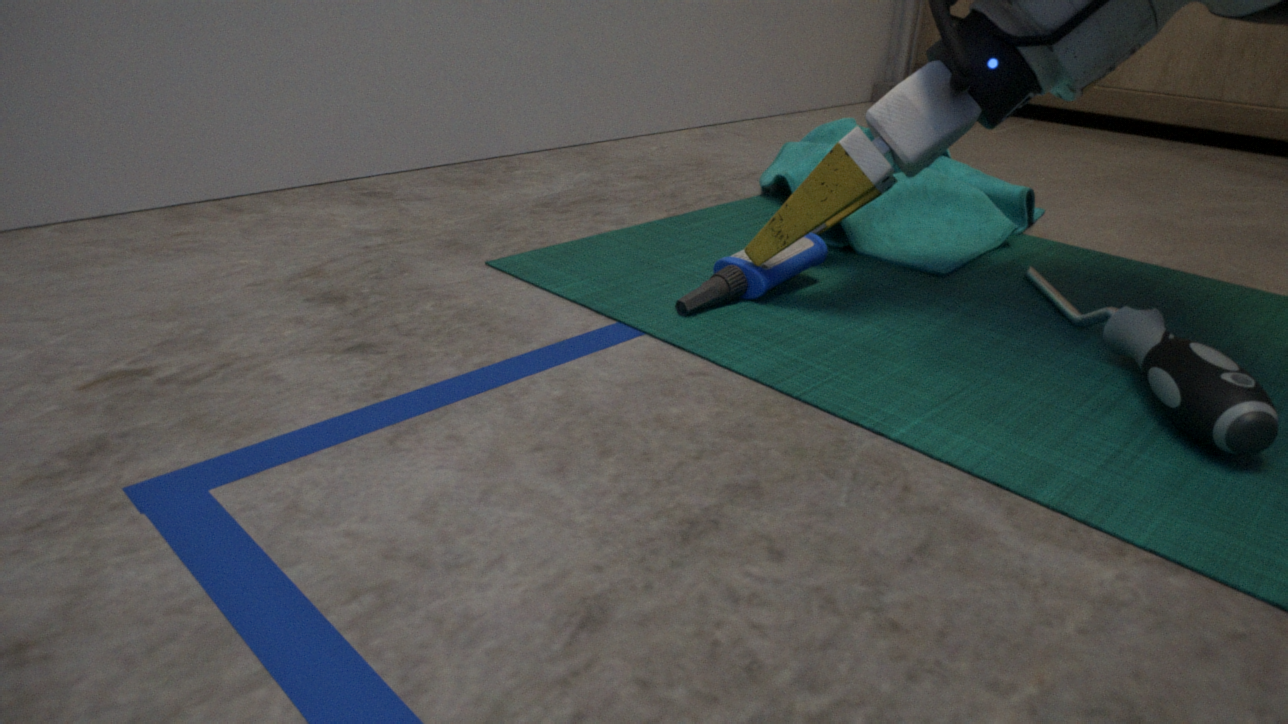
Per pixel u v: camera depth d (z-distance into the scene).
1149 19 0.421
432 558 0.280
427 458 0.335
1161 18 0.424
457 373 0.402
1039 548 0.297
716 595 0.269
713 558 0.286
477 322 0.458
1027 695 0.237
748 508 0.312
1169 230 0.678
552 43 0.823
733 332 0.455
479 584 0.269
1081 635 0.259
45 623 0.247
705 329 0.457
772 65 1.068
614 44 0.878
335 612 0.256
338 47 0.679
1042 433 0.368
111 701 0.223
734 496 0.319
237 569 0.271
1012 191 0.644
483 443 0.346
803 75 1.120
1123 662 0.250
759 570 0.281
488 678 0.235
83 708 0.221
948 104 0.441
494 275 0.525
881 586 0.276
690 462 0.339
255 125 0.654
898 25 1.222
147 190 0.616
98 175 0.592
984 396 0.398
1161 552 0.295
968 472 0.339
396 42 0.712
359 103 0.707
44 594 0.258
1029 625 0.262
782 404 0.387
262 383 0.386
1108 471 0.342
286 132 0.673
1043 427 0.373
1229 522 0.313
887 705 0.232
